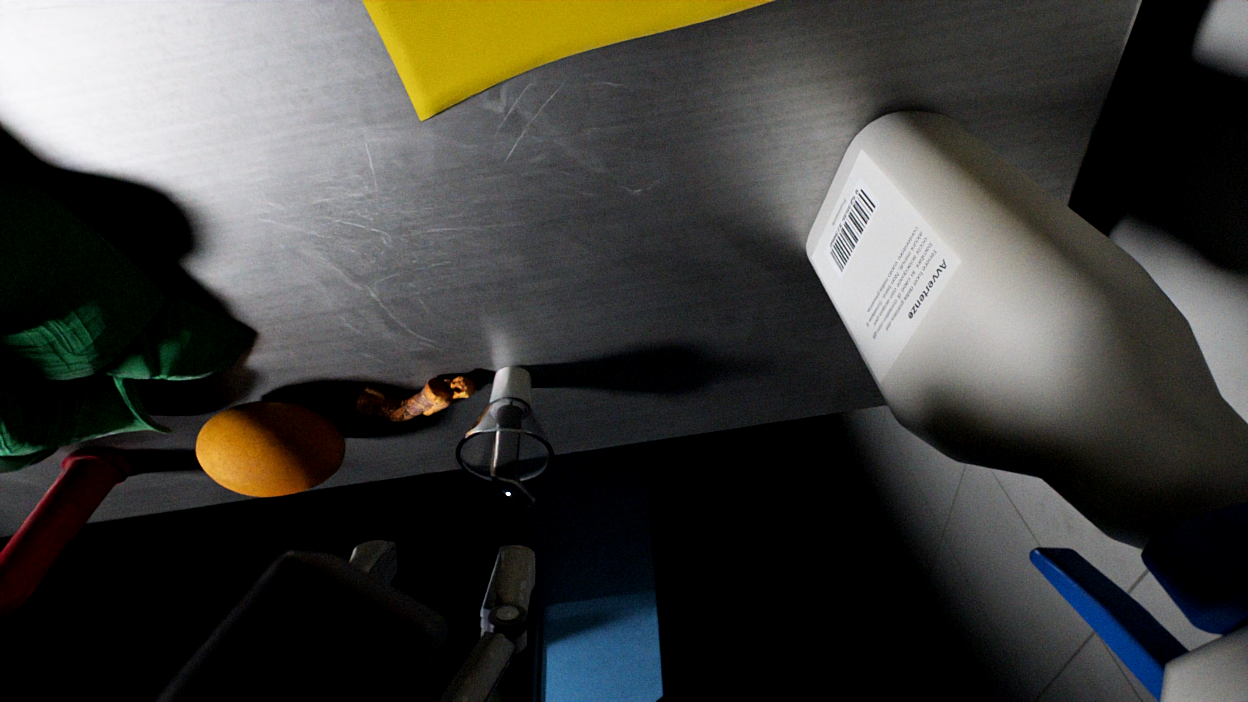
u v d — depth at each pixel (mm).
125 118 264
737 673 1052
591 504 2092
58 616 2247
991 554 645
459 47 251
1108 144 375
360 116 270
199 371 344
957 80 275
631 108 275
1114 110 366
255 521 2038
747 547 1232
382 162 285
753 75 268
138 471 429
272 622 77
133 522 1997
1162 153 338
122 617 2437
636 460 1935
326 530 2102
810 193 310
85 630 2491
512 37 249
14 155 272
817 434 1433
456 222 309
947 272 211
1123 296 175
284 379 377
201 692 73
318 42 248
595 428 428
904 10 254
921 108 283
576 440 435
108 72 251
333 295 335
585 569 2407
